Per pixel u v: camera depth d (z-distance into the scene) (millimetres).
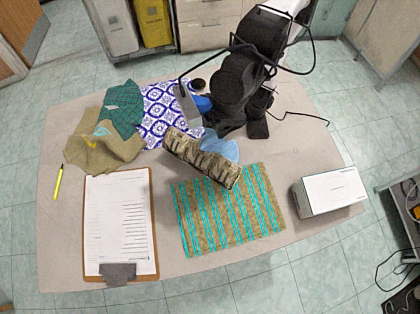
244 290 1080
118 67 1874
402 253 1105
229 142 603
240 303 1046
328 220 536
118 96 709
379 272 1066
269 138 653
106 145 627
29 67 1962
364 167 1411
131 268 476
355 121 1600
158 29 1641
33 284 1033
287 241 516
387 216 1234
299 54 1964
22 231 1188
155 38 1714
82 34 2199
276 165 613
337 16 1754
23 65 1843
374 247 1145
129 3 1644
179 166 612
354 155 1457
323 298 1031
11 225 1201
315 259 1143
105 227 527
